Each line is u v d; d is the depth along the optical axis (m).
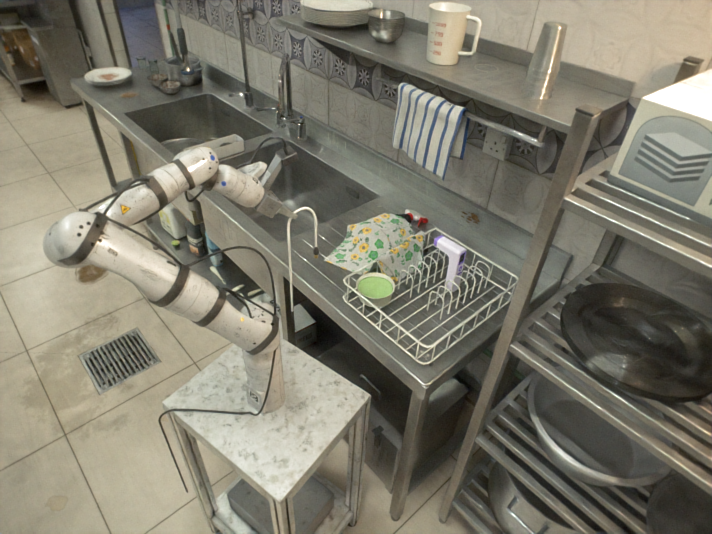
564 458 1.250
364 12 1.610
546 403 1.522
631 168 0.910
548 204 0.928
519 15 1.353
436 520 1.841
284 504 1.118
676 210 0.875
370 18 1.474
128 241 0.873
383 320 1.410
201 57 2.903
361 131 2.071
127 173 3.764
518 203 1.610
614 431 1.467
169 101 2.614
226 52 2.671
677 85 0.908
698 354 1.121
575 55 1.283
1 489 1.871
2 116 4.485
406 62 1.372
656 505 1.297
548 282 1.568
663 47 1.127
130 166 2.661
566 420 1.491
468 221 1.773
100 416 2.129
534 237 0.983
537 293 1.525
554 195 0.910
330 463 2.001
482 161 1.652
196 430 1.218
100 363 2.352
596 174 0.979
